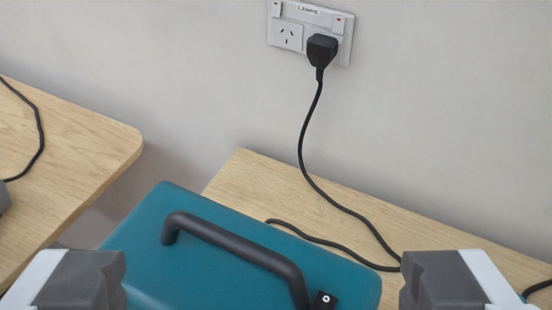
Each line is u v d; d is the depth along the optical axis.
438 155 0.636
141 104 0.871
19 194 0.713
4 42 0.971
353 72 0.630
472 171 0.625
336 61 0.622
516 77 0.536
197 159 0.880
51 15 0.857
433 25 0.548
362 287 0.371
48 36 0.893
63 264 0.085
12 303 0.075
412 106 0.616
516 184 0.606
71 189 0.723
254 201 0.691
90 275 0.082
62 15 0.843
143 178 0.997
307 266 0.384
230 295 0.363
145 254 0.389
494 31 0.521
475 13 0.520
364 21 0.585
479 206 0.649
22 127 0.829
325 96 0.671
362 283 0.374
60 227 0.674
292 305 0.358
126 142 0.807
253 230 0.410
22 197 0.709
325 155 0.729
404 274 0.092
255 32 0.669
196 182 0.919
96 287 0.079
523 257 0.629
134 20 0.767
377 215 0.677
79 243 1.317
